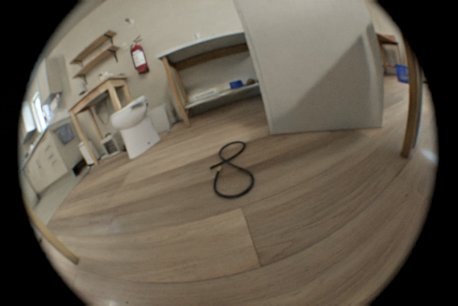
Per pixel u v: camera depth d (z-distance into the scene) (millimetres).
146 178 746
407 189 195
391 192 230
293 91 602
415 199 153
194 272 262
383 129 460
